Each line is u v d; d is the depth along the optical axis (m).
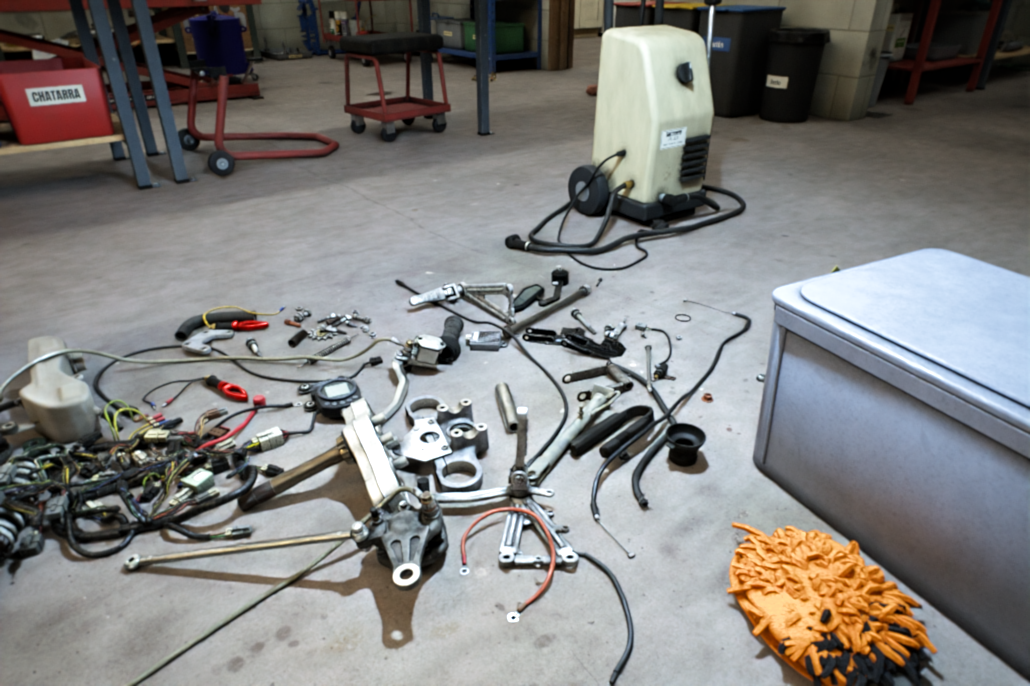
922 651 0.709
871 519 0.844
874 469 0.821
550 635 0.764
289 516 0.931
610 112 1.923
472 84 4.386
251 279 1.641
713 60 3.340
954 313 0.825
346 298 1.545
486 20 2.823
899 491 0.796
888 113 3.484
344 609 0.795
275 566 0.853
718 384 1.223
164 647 0.751
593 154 2.031
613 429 1.088
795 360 0.891
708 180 2.395
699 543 0.885
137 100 2.617
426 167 2.560
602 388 1.151
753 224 1.984
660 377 1.235
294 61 5.495
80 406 1.054
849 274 0.930
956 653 0.742
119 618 0.785
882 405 0.788
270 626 0.775
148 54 2.168
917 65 3.598
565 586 0.824
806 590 0.763
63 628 0.773
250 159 2.534
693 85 1.866
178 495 0.944
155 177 2.446
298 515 0.932
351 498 0.962
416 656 0.741
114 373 1.261
